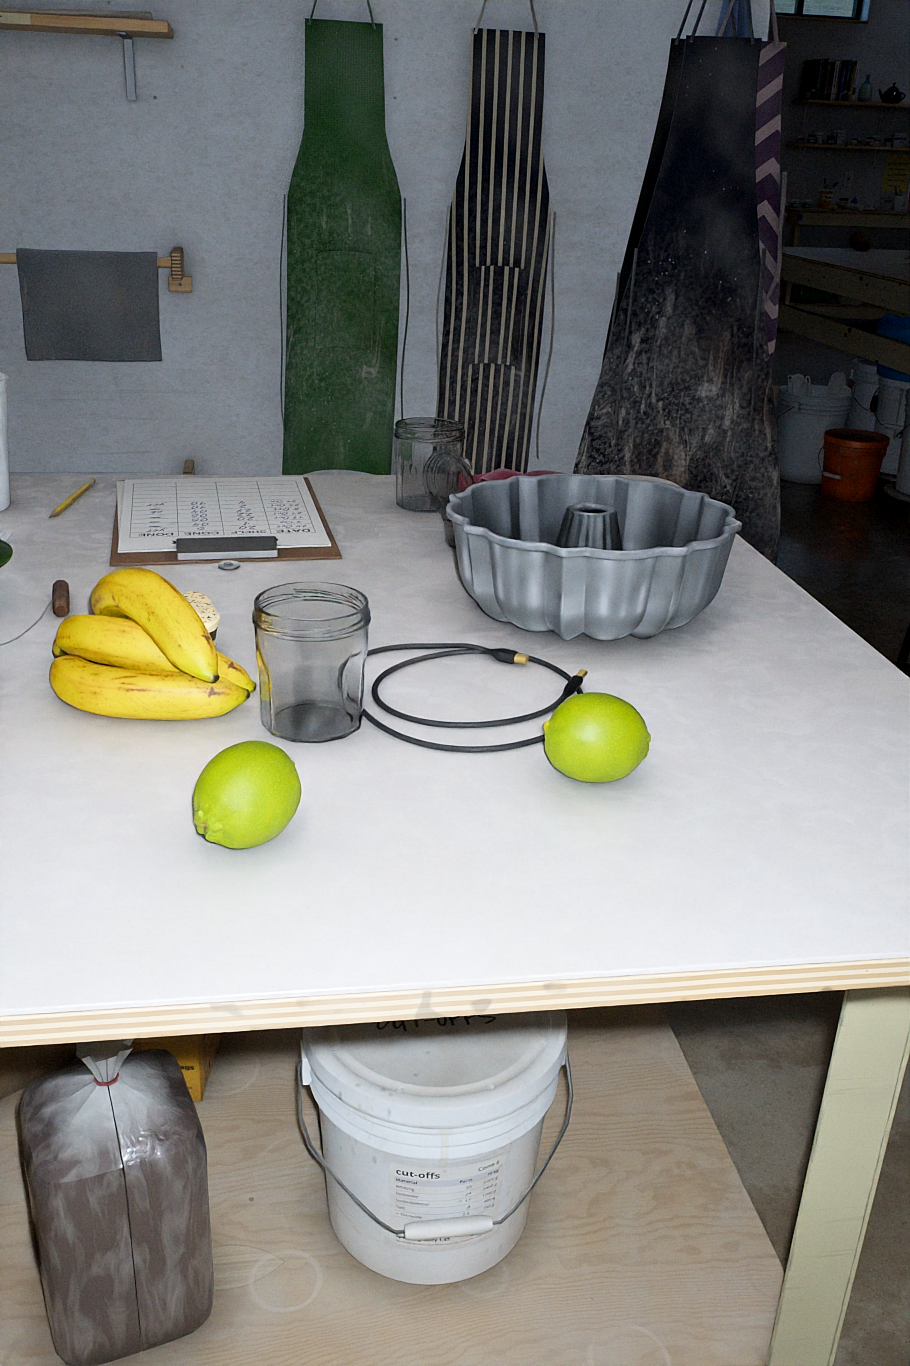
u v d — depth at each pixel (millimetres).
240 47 2182
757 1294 1186
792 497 4925
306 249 2299
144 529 1287
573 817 780
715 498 2512
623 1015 1561
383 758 844
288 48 2194
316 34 2162
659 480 1587
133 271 2227
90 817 757
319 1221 1246
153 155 2233
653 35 2275
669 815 787
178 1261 1066
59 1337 1057
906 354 4047
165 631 855
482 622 1091
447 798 796
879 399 4968
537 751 863
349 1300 1162
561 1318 1154
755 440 2477
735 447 2474
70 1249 1013
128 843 731
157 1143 1024
